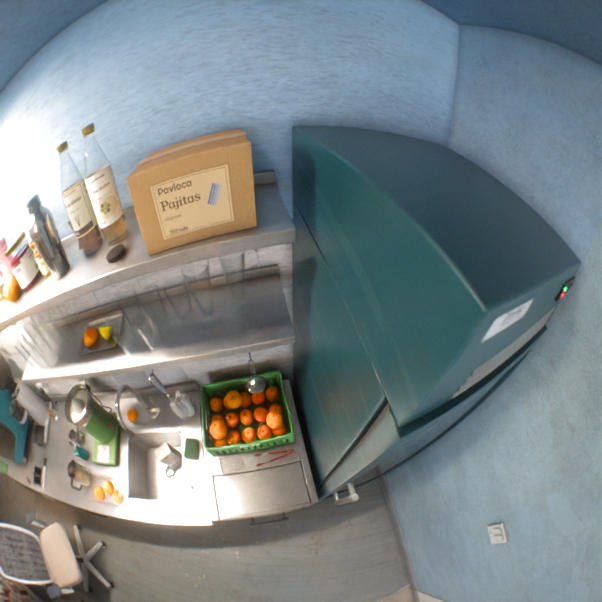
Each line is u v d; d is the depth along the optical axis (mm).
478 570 420
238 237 450
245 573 1128
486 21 172
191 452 959
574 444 203
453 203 238
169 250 435
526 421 424
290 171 636
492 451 565
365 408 373
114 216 426
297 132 497
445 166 378
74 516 1042
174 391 1171
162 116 431
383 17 326
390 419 289
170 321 716
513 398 496
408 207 212
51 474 680
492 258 165
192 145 392
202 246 438
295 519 1447
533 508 286
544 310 235
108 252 432
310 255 586
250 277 829
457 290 154
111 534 1089
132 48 267
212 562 1160
